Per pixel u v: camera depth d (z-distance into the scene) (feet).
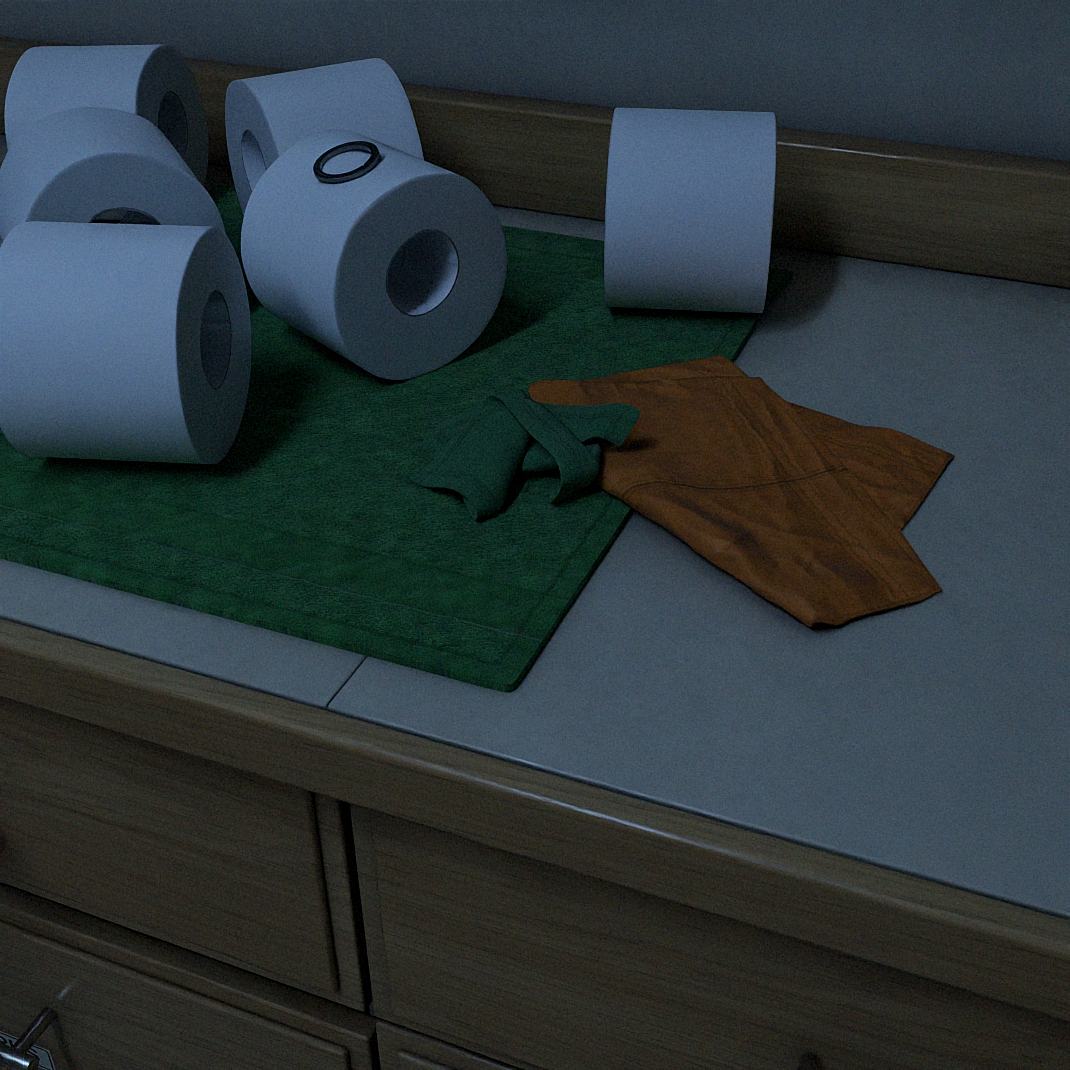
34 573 2.054
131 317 2.044
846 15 2.811
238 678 1.853
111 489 2.216
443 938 1.969
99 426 2.117
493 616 1.935
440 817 1.751
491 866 1.846
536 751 1.732
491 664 1.850
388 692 1.826
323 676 1.854
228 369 2.285
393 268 2.579
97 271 2.072
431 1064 2.160
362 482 2.225
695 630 1.927
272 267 2.442
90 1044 2.551
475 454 2.187
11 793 2.208
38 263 2.086
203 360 2.288
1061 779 1.683
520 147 3.128
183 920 2.208
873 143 2.877
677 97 3.033
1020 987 1.523
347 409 2.421
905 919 1.536
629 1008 1.890
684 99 3.029
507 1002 1.990
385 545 2.080
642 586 2.012
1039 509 2.167
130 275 2.064
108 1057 2.550
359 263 2.325
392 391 2.473
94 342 2.051
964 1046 1.680
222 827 2.035
